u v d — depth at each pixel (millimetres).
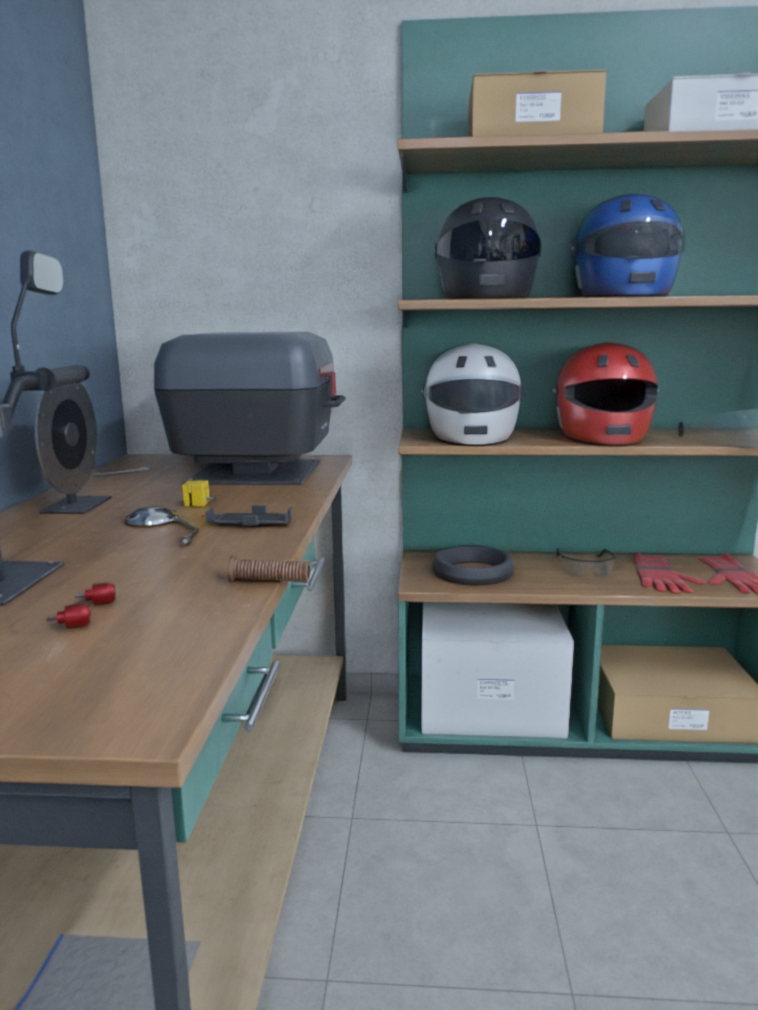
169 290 2100
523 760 2000
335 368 2121
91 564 1215
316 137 1971
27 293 1670
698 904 1505
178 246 2068
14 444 1622
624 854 1647
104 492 1724
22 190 1647
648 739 1968
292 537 1352
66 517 1508
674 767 1961
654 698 1937
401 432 2154
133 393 2183
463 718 1993
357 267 2047
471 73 1888
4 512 1553
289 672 2177
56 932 1260
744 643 2167
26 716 749
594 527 2163
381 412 2144
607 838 1698
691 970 1354
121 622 980
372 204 2003
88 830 766
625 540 2166
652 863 1619
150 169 2022
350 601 2299
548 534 2178
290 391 1664
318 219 2023
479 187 1954
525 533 2183
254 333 1775
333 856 1651
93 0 1928
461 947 1409
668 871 1595
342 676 2298
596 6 1848
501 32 1860
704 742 1957
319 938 1433
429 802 1831
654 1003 1290
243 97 1960
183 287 2095
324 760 2010
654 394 1847
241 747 1799
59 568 1197
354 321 2084
